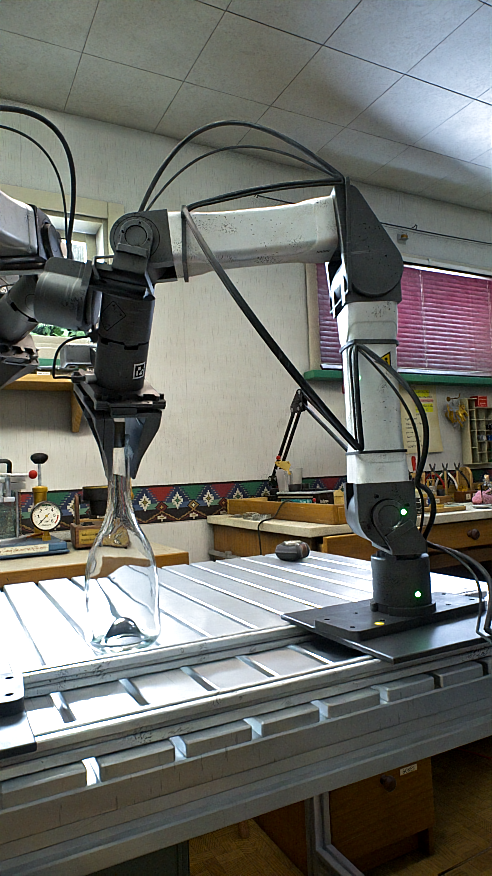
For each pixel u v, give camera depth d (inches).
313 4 60.23
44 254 28.38
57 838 15.44
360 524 24.24
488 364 106.57
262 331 20.96
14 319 31.09
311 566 46.74
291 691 19.14
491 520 70.41
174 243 24.60
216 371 83.43
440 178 98.21
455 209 108.35
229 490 82.92
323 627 23.74
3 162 72.34
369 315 24.89
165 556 53.48
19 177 73.08
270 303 88.43
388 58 68.70
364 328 25.01
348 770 19.63
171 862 51.81
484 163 93.91
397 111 79.06
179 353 81.05
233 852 65.12
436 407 102.23
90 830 15.82
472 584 36.72
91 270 24.65
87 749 16.02
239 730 17.57
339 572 43.39
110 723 16.40
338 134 83.96
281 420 87.72
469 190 103.05
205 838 67.84
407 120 81.23
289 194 91.57
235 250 25.12
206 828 17.28
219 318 84.30
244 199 87.76
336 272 26.85
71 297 24.39
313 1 59.84
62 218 75.55
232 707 18.17
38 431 71.77
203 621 30.46
